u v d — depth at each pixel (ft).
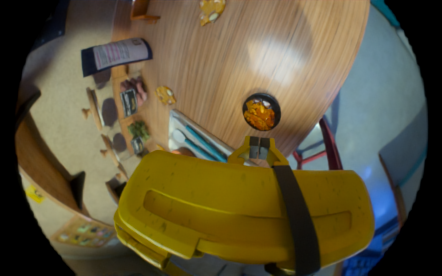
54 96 0.449
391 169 1.333
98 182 1.474
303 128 0.526
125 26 0.799
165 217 0.198
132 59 0.716
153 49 0.816
